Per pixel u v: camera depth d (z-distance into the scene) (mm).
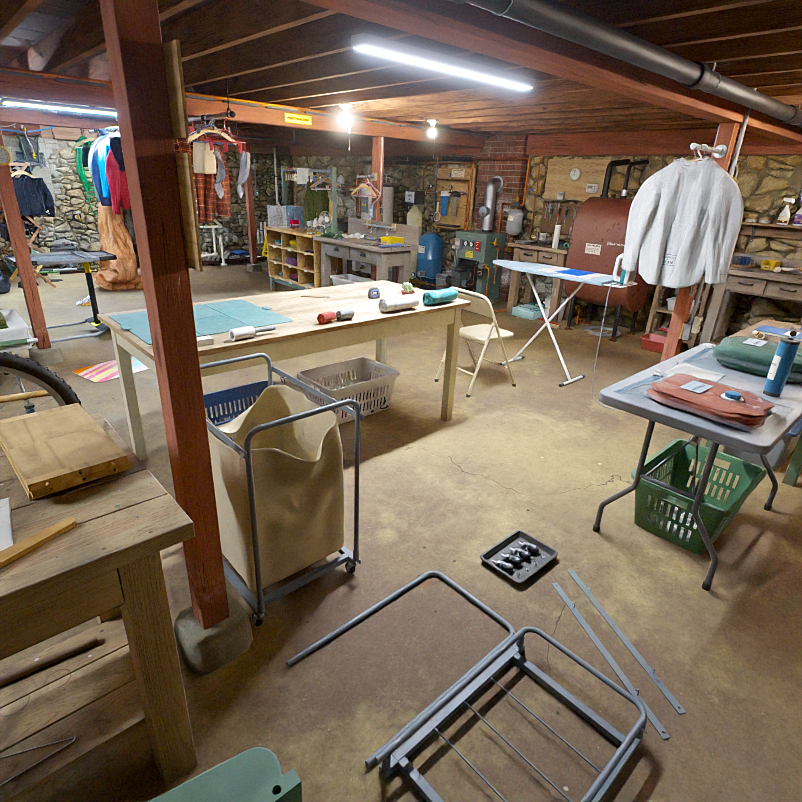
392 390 3979
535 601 2022
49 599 997
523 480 2846
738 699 1665
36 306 4054
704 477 2015
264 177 10015
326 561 2183
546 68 2027
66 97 3754
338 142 8808
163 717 1278
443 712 1557
